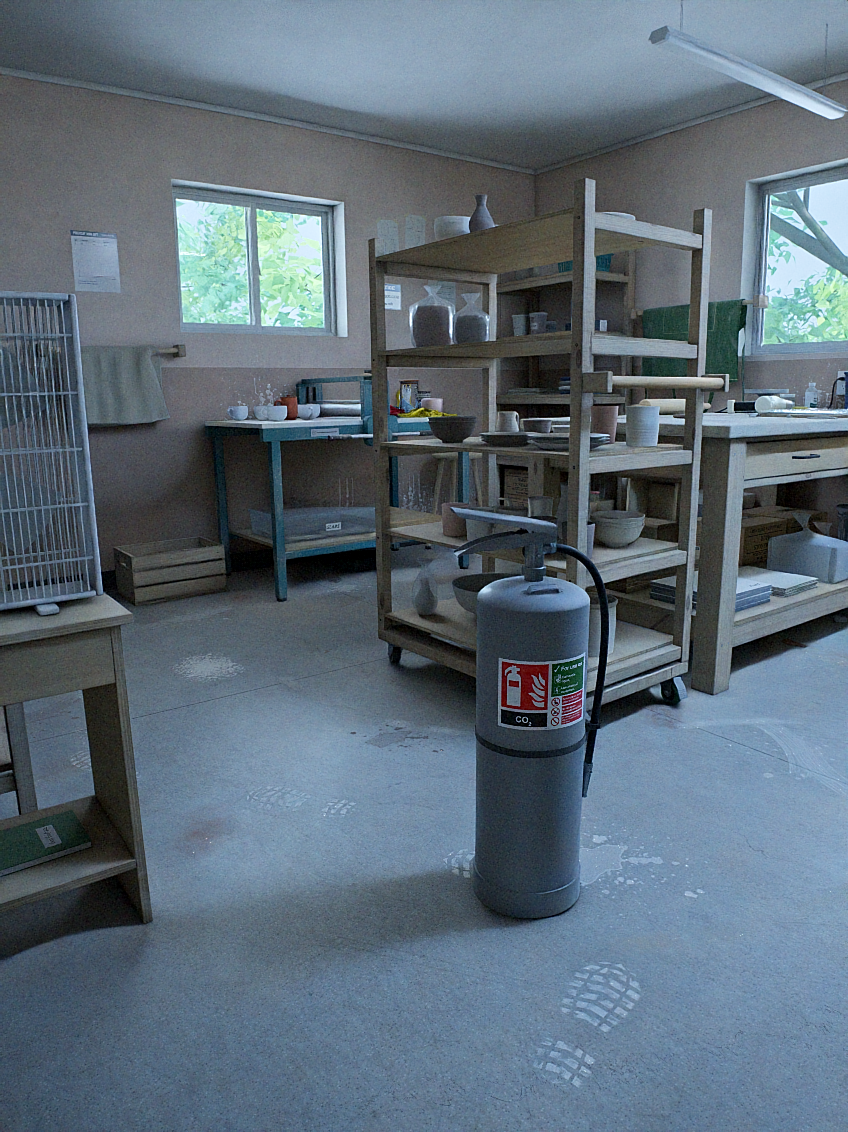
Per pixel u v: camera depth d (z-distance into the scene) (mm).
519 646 1335
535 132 4413
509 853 1421
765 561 3433
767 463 2504
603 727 2273
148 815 1818
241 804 1867
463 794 1903
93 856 1412
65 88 3500
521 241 2235
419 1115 1034
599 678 1461
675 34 2474
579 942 1372
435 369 4977
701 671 2516
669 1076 1085
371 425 3814
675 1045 1140
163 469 4070
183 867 1612
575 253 1883
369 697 2530
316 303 12470
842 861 1587
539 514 2579
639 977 1283
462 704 2462
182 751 2154
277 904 1491
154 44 3187
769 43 3229
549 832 1406
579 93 3823
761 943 1354
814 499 3952
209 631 3270
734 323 4081
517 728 1366
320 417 4433
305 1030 1183
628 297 4643
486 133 4426
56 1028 1182
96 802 1606
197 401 4117
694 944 1358
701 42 2559
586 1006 1223
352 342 4598
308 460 4557
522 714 1358
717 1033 1159
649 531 4542
